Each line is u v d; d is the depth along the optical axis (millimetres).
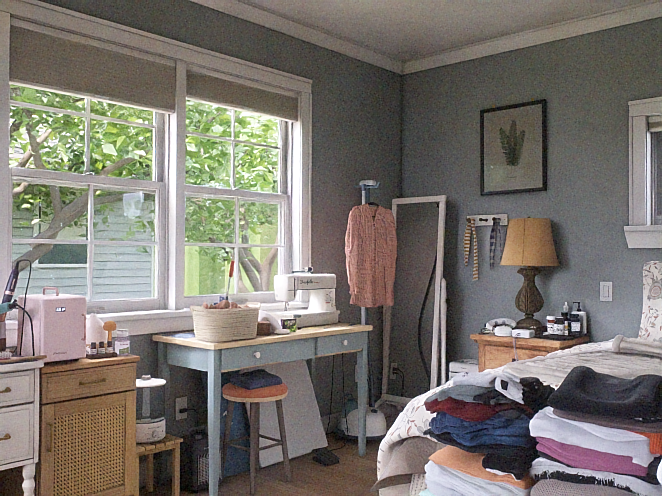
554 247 3968
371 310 4657
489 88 4456
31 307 2618
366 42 4465
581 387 1552
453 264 4625
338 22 4087
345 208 4458
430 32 4261
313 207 4227
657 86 3743
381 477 2259
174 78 3472
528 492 1570
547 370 2413
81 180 3155
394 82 4878
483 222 4451
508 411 1635
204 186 3744
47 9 2948
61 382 2578
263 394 3216
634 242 3797
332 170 4364
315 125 4247
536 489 1541
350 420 4078
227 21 3720
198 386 3554
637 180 3796
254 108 3882
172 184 3483
